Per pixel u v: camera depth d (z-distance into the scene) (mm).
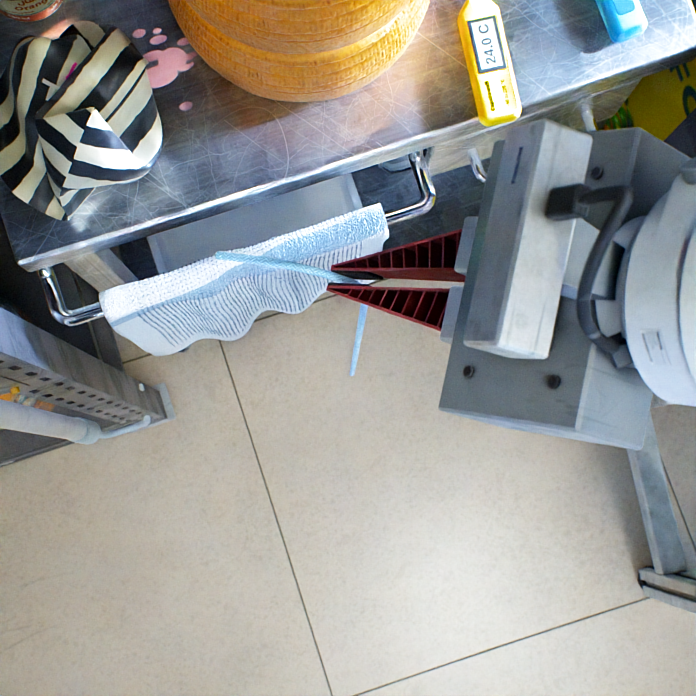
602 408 480
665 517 1602
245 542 1727
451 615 1718
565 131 429
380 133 930
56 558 1721
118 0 940
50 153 850
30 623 1710
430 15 942
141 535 1727
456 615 1718
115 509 1731
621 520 1738
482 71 919
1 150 907
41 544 1724
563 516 1738
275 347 1764
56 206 915
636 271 439
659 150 491
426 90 935
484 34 922
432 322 569
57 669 1702
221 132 928
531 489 1742
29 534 1725
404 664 1709
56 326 1623
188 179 923
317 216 1520
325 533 1730
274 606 1716
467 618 1718
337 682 1704
